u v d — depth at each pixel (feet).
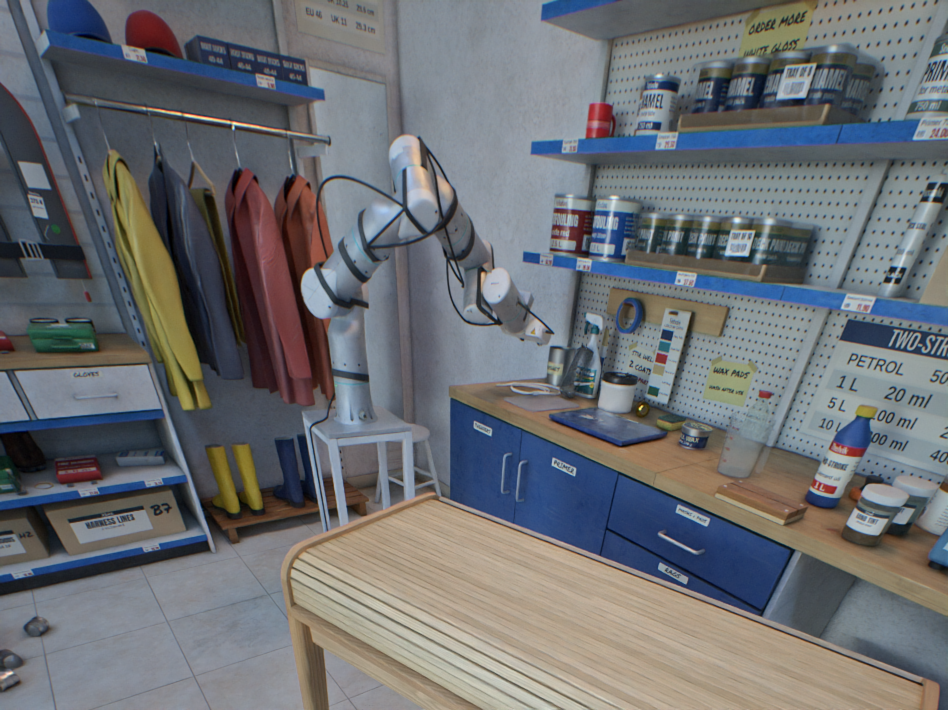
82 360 6.510
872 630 5.620
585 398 6.712
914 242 3.898
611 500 5.303
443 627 2.869
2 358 6.109
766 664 2.804
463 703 2.893
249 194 6.618
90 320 6.998
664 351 6.046
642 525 5.111
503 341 8.337
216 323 6.975
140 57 5.735
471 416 6.596
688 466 4.939
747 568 4.407
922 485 3.832
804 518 4.168
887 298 3.956
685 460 5.071
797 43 4.338
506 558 3.489
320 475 6.700
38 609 7.379
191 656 6.861
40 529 7.875
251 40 6.876
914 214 3.849
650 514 4.986
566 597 3.170
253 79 6.329
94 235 7.042
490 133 7.058
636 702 2.495
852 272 4.617
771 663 2.814
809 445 5.409
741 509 4.234
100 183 6.812
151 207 6.919
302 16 7.016
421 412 11.012
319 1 7.030
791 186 4.726
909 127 3.439
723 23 4.669
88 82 6.301
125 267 7.030
